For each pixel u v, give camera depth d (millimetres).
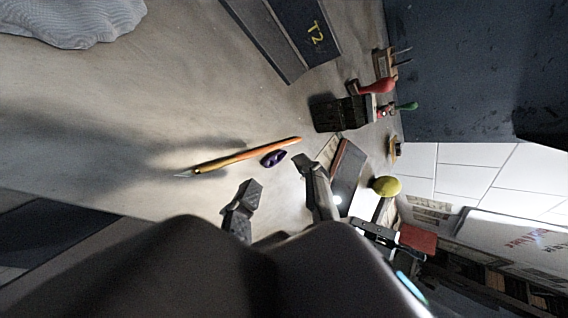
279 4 144
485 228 1086
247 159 163
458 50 367
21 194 525
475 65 376
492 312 3449
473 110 464
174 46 111
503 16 299
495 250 1349
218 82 134
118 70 95
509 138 487
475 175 713
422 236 1638
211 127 135
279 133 189
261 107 167
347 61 278
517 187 664
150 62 104
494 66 363
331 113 203
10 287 176
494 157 590
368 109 209
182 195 126
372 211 493
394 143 502
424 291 4113
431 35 365
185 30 115
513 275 1722
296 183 222
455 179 798
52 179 83
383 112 385
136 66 100
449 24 338
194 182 131
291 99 196
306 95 214
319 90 233
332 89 256
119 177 100
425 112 536
